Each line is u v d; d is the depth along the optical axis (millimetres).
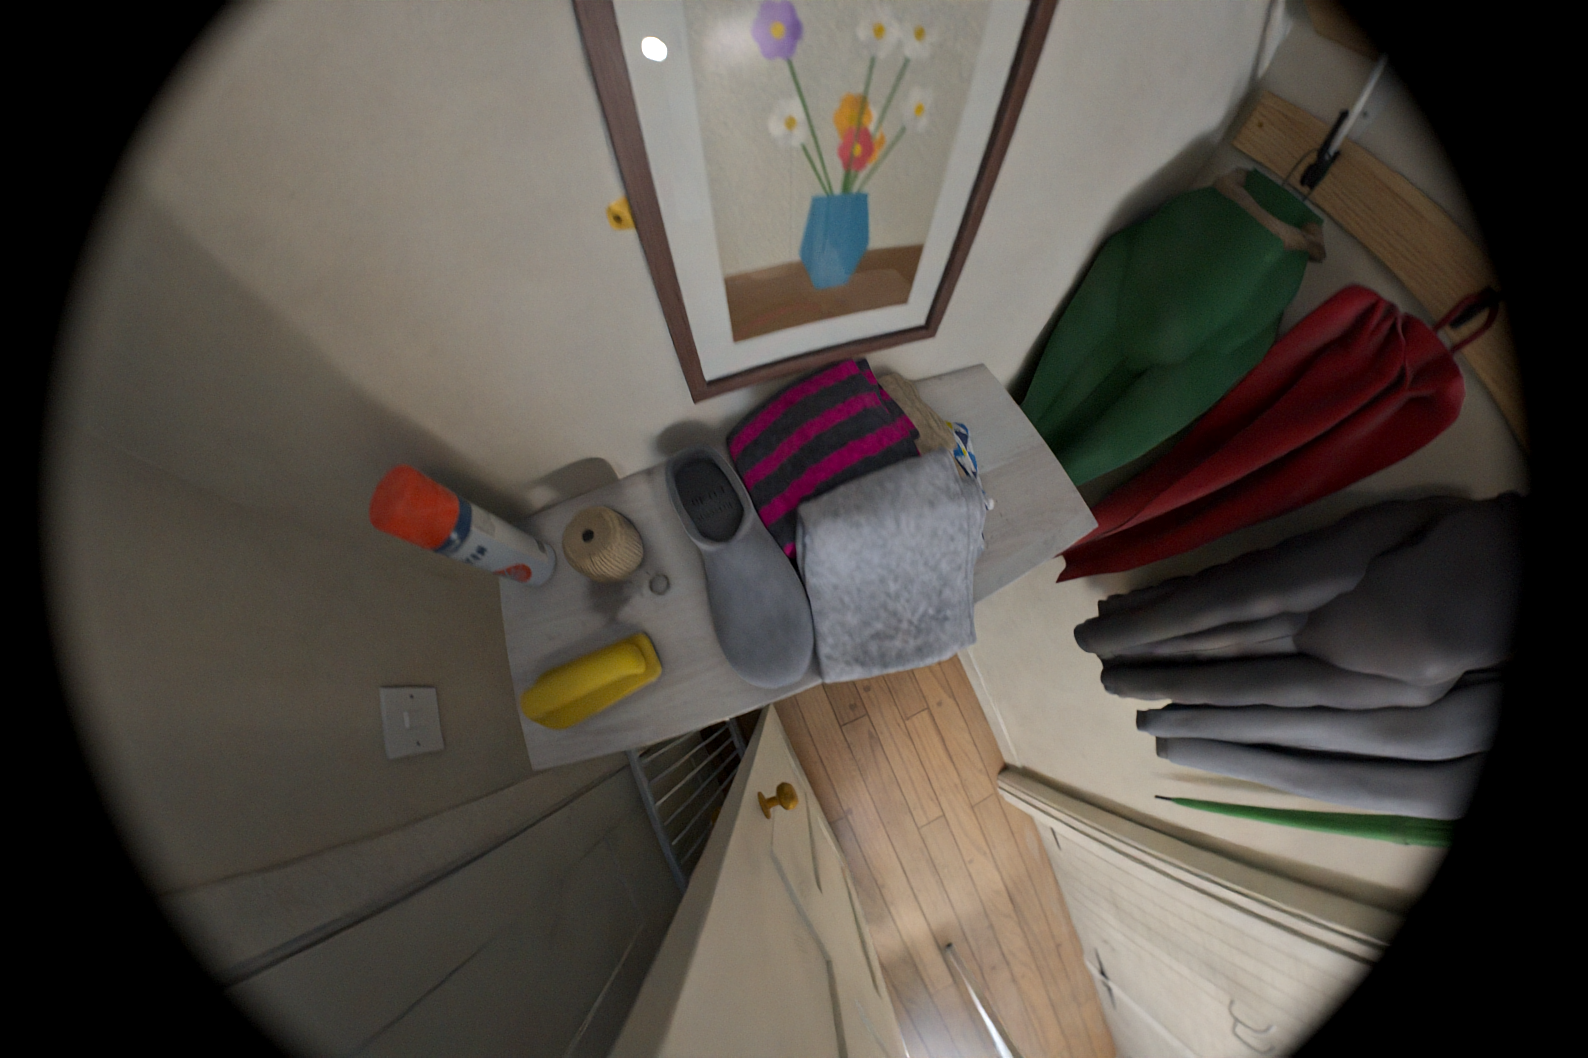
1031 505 408
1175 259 234
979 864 1076
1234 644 284
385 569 329
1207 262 205
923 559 333
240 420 115
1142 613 445
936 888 1045
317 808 131
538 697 246
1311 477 196
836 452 341
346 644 238
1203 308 226
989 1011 530
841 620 326
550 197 149
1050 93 154
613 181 158
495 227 147
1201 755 335
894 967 878
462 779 310
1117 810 662
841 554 307
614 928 377
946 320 390
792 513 354
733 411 405
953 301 363
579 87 106
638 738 306
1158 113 160
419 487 198
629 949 362
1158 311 278
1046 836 1046
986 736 1331
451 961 144
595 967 288
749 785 502
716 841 320
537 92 99
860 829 1188
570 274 197
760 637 301
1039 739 1024
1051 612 865
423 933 143
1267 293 174
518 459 321
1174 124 169
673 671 335
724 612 309
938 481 321
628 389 312
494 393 245
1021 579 965
